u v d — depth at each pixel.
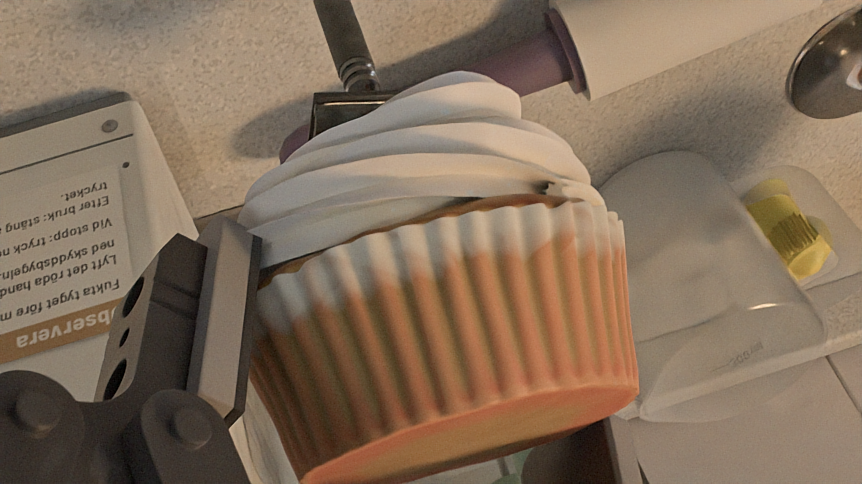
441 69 0.494
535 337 0.162
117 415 0.139
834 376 0.673
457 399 0.158
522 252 0.165
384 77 0.489
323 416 0.166
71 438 0.127
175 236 0.167
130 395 0.142
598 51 0.455
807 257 0.580
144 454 0.133
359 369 0.162
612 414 0.195
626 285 0.183
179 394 0.141
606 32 0.453
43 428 0.123
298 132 0.473
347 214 0.168
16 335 0.377
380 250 0.161
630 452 0.198
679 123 0.559
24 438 0.123
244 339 0.156
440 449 0.182
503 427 0.177
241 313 0.159
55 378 0.364
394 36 0.475
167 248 0.164
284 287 0.166
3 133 0.450
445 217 0.162
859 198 0.644
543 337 0.163
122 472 0.134
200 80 0.464
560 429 0.196
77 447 0.126
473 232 0.162
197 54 0.455
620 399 0.183
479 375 0.158
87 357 0.368
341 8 0.407
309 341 0.165
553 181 0.175
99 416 0.137
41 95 0.449
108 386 0.154
